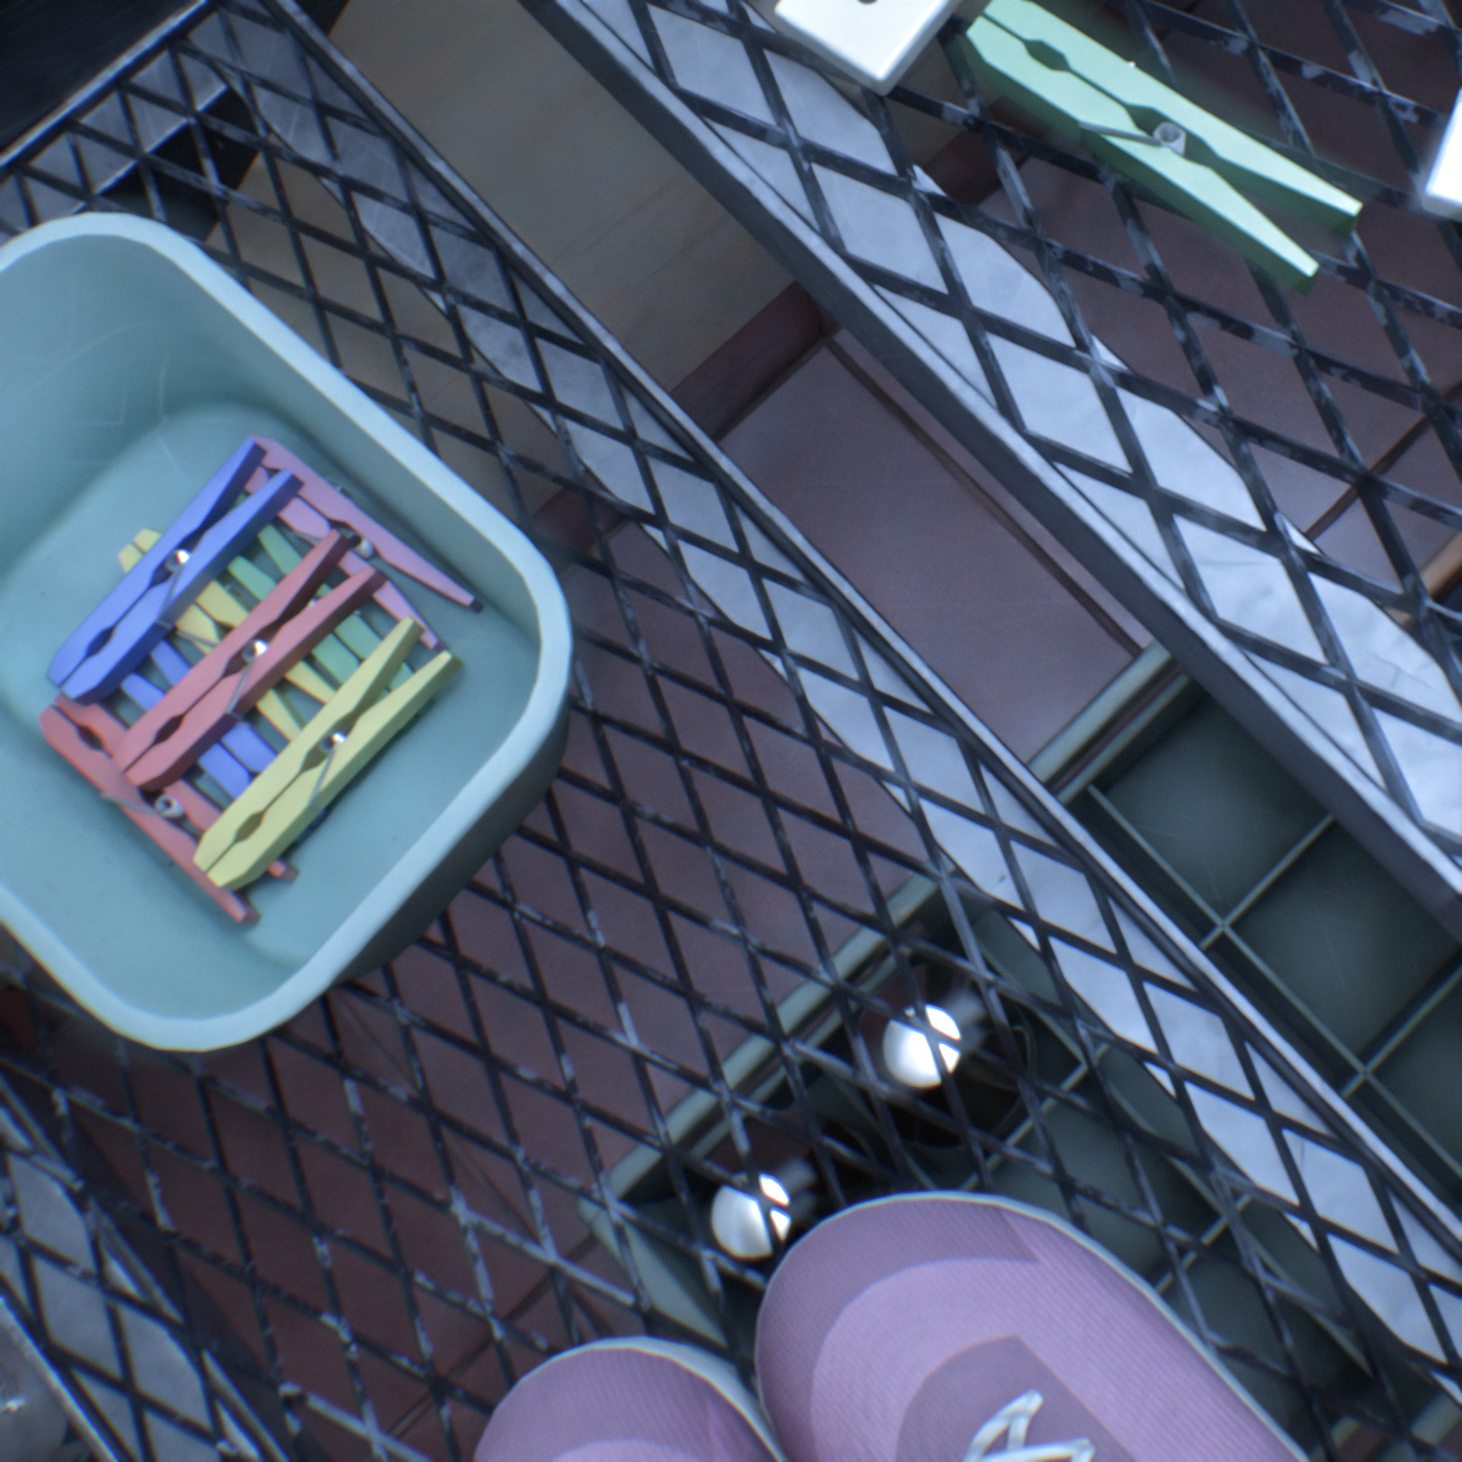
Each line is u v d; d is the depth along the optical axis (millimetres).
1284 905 1221
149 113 614
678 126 396
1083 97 381
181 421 574
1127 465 375
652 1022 1232
